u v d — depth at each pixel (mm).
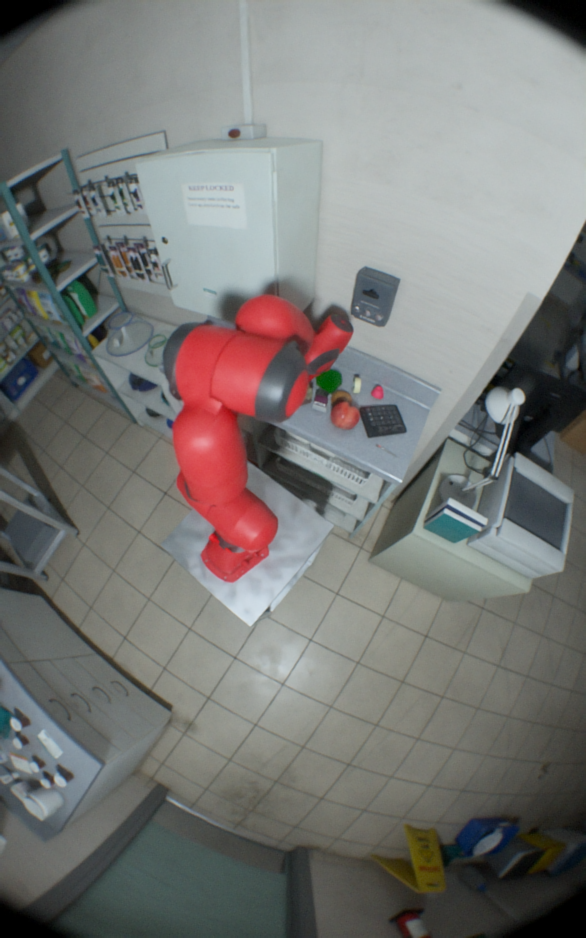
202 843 794
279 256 652
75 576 1689
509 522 897
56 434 2136
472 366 852
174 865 533
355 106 354
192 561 948
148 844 621
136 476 1982
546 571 879
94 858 325
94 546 1778
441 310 760
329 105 372
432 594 1659
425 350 912
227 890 448
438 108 279
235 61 279
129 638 1550
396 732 1314
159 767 1195
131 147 591
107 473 1991
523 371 915
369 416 1039
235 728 1348
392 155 444
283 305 431
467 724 1284
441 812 983
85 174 727
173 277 845
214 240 657
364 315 856
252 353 384
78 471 1998
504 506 925
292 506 1024
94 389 2147
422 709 1364
